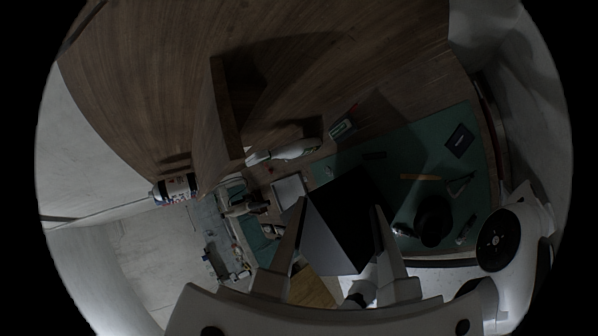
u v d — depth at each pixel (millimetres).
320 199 334
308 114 529
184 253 1703
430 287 388
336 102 500
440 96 292
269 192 997
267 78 253
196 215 2023
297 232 73
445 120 296
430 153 345
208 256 1797
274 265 54
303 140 546
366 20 164
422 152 361
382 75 379
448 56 238
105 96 82
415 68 317
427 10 129
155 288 1146
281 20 140
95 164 168
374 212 85
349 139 525
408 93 354
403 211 429
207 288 1699
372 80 399
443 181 328
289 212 387
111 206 508
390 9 140
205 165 255
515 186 394
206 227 2068
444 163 320
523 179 291
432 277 386
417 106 346
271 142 726
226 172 194
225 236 2217
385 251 62
